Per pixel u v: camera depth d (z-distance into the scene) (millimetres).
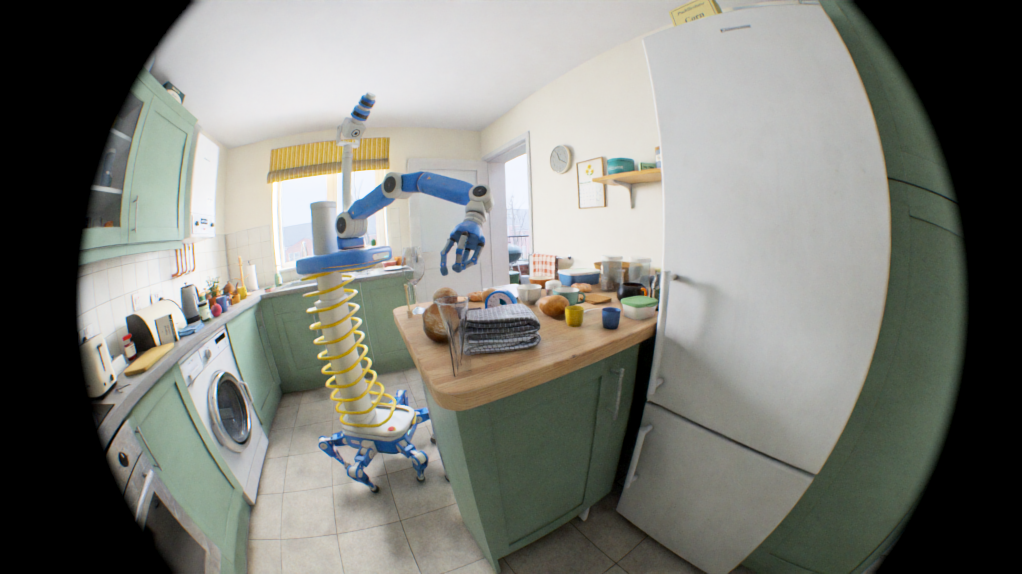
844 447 261
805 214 327
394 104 1807
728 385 531
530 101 1964
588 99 1472
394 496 1025
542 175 2035
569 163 1736
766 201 398
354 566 589
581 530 873
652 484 750
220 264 1449
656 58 494
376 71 1247
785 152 326
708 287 561
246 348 1180
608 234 1606
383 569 619
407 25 868
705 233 544
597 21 929
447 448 672
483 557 755
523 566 716
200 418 506
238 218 1591
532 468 632
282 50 632
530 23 989
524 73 1573
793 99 257
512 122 2242
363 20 713
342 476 1077
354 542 709
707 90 424
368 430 1115
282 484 875
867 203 188
